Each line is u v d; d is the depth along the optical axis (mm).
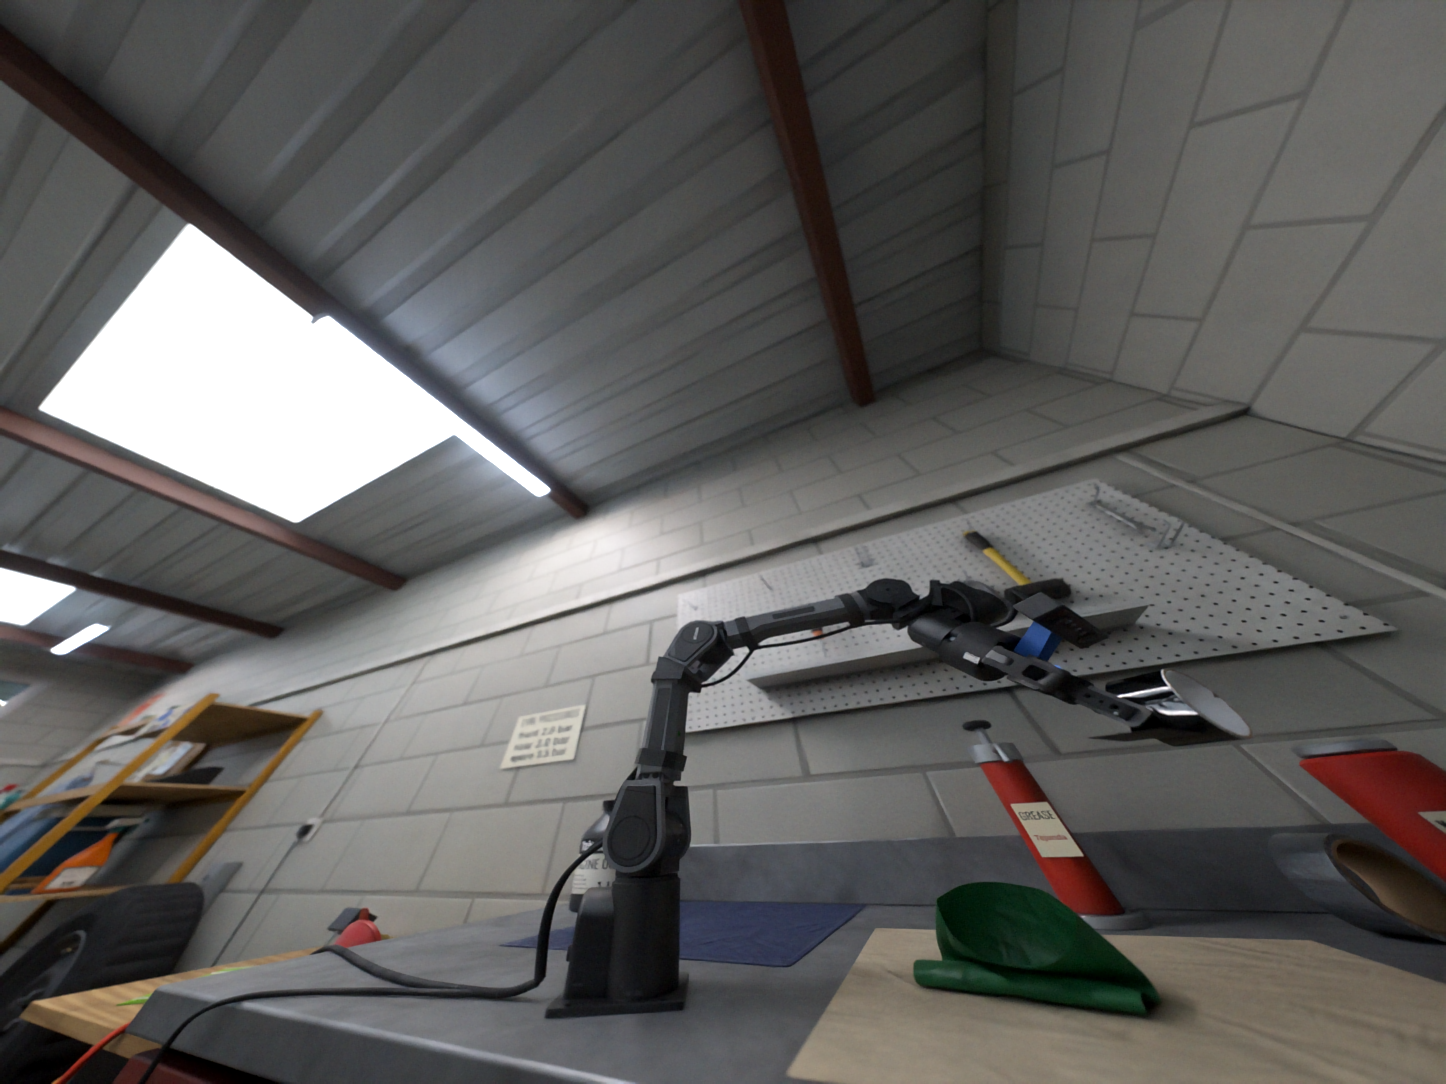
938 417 1555
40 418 1948
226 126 1190
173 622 3689
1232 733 253
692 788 873
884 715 808
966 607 454
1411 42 553
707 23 1073
